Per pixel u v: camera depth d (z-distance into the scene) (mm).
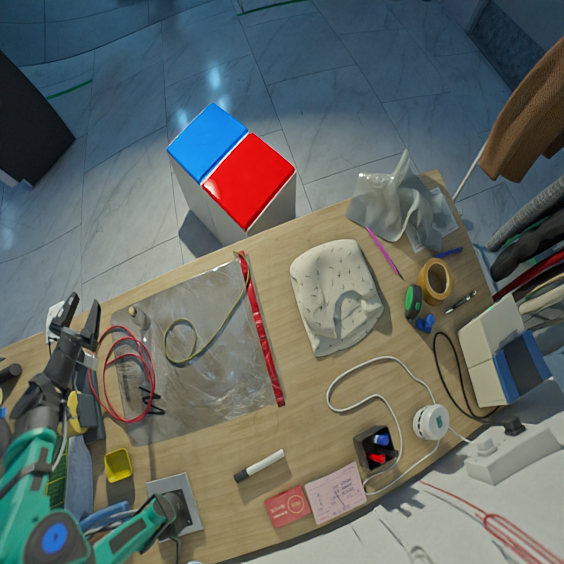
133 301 856
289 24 2443
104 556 369
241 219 1239
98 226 1804
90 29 2623
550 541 352
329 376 791
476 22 2406
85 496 668
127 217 1816
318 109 2062
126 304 853
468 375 774
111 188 1897
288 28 2418
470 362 756
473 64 2343
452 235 915
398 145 1967
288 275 878
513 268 831
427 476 687
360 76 2192
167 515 533
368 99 2105
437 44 2419
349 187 1854
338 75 2189
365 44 2348
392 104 2097
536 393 749
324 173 1886
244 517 671
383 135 1992
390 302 850
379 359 801
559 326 1345
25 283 1677
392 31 2448
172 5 2694
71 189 1920
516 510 404
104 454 706
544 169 1948
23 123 1700
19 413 429
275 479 707
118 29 2602
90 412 693
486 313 693
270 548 679
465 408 744
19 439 391
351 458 721
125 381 779
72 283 1676
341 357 806
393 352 806
